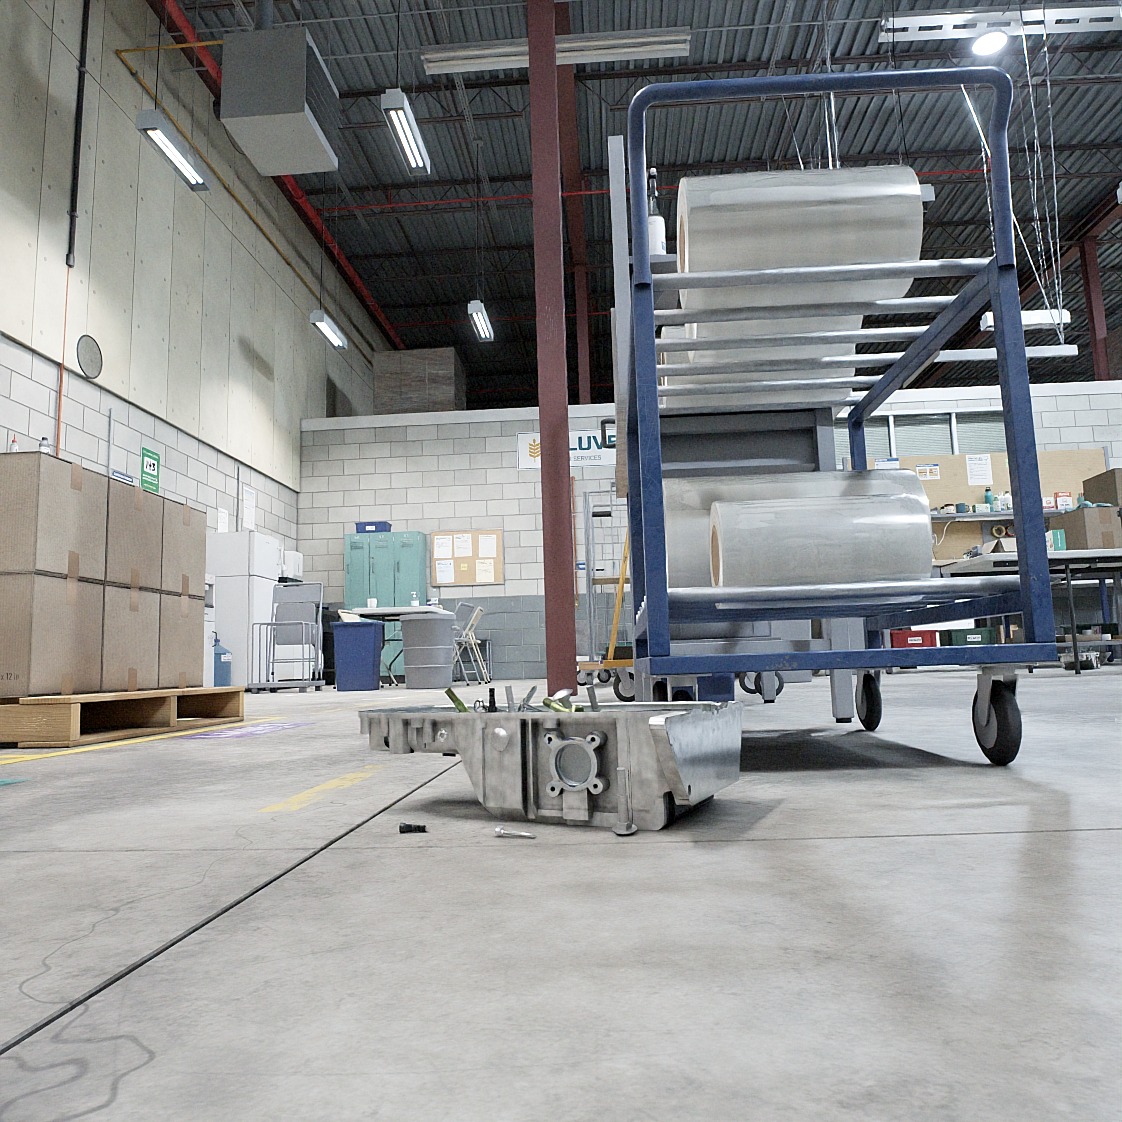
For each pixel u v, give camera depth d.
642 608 1.534
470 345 16.367
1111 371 11.797
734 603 1.304
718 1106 0.320
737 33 8.432
